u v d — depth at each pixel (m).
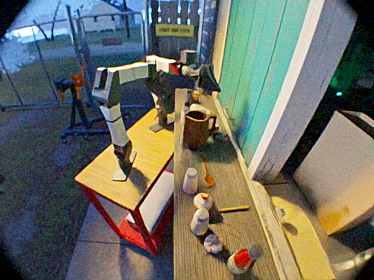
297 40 0.363
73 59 6.529
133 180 0.727
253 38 0.605
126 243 1.235
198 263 0.431
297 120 0.459
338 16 0.267
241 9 0.694
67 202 1.457
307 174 0.607
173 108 3.055
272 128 0.493
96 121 2.418
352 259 0.409
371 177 0.350
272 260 0.435
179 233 0.498
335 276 0.379
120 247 1.203
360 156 0.386
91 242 1.204
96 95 0.532
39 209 1.352
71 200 1.479
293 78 0.383
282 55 0.434
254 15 0.575
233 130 0.881
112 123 0.603
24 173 1.660
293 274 0.375
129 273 1.062
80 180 0.701
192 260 0.437
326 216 0.499
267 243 0.476
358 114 0.492
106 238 1.246
